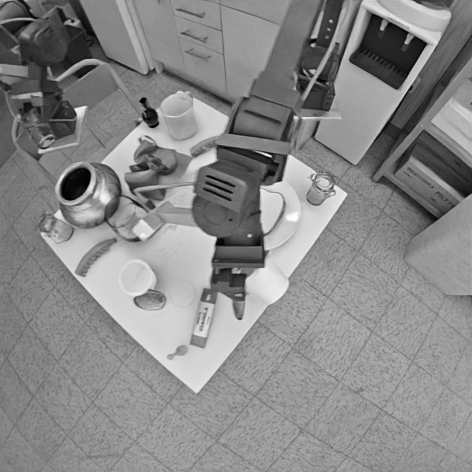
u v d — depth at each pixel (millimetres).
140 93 1642
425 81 1087
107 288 551
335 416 1111
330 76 518
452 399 1107
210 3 907
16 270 1287
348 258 1331
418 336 1215
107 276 559
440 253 1019
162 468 1022
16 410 1053
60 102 577
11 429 1012
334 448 1062
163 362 511
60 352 1171
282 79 250
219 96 1615
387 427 1083
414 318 1242
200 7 954
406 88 861
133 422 1089
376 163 1493
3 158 1517
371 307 1261
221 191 249
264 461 1047
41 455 986
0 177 1471
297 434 1088
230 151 282
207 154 645
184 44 1253
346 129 1276
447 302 1262
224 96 1585
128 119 1575
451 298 1268
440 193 1186
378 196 1432
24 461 959
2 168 1489
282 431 1093
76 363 1160
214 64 1271
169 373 1167
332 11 395
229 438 1081
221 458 1050
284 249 580
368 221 1388
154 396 1132
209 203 268
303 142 1480
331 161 1489
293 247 582
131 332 526
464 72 640
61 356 1165
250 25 914
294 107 261
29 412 1058
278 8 772
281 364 1187
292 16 232
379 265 1321
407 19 637
